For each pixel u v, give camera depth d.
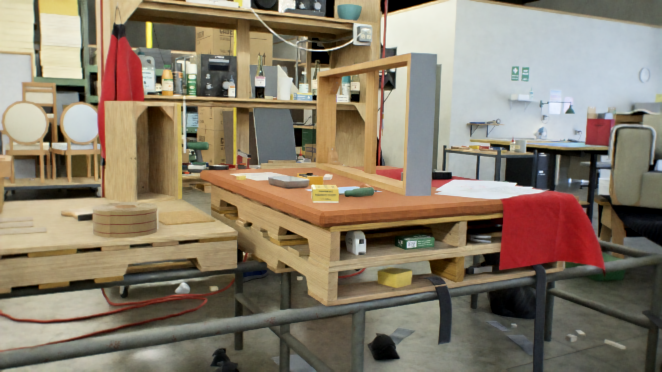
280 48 15.538
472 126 9.692
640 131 4.561
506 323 3.334
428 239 1.935
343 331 3.152
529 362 2.806
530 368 2.739
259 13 3.751
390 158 11.062
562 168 10.832
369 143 2.568
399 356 2.833
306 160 4.565
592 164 6.443
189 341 2.965
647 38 11.525
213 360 2.686
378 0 4.115
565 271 2.220
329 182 2.422
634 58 11.414
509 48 9.866
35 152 7.366
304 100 3.955
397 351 2.900
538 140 6.939
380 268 4.472
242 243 2.394
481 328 3.245
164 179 2.861
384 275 1.903
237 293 2.829
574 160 10.711
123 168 2.680
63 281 1.866
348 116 4.552
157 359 2.741
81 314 3.318
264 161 8.381
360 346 1.806
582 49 10.699
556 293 3.002
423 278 2.002
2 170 2.312
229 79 3.842
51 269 1.844
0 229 2.050
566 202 2.161
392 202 1.902
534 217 2.087
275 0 3.845
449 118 9.486
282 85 3.901
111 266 1.930
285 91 3.906
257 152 8.366
